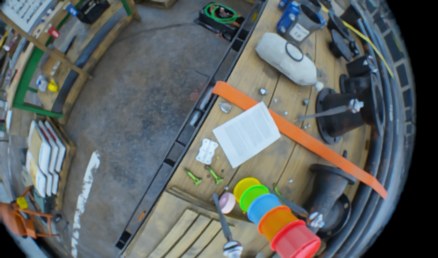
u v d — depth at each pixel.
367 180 0.227
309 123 0.455
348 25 0.471
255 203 0.280
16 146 1.112
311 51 0.513
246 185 0.383
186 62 1.288
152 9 1.424
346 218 0.170
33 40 0.387
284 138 0.448
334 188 0.245
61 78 0.974
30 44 0.437
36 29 0.467
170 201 0.367
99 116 1.211
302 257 0.082
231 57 1.297
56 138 0.983
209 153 0.443
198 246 0.320
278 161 0.436
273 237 0.152
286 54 0.390
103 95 1.245
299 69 0.394
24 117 0.753
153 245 0.334
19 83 0.440
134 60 1.300
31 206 0.897
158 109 1.219
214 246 0.319
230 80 0.483
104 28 1.398
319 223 0.131
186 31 1.350
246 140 0.447
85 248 0.889
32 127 0.768
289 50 0.382
